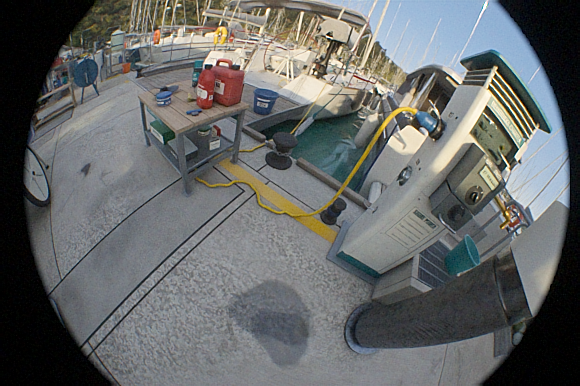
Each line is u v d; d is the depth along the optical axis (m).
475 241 1.465
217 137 0.962
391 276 0.739
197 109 0.679
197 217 0.799
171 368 0.241
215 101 0.793
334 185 1.280
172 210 0.762
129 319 0.297
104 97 1.196
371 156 2.232
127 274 0.429
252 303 0.608
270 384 0.336
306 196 1.158
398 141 1.542
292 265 0.801
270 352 0.460
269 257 0.794
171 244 0.644
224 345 0.425
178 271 0.576
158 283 0.496
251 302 0.610
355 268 0.869
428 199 0.493
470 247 0.635
